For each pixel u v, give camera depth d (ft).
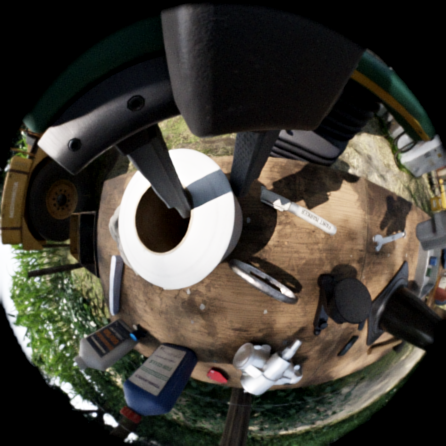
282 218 0.652
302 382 0.583
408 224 0.382
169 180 0.213
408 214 0.377
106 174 4.815
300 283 0.633
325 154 0.816
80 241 2.546
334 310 0.374
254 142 0.207
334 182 0.579
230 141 3.487
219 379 0.693
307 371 0.586
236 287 0.704
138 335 0.776
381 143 2.077
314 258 0.617
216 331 0.733
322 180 0.597
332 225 0.549
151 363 0.539
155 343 0.860
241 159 0.289
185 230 0.758
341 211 0.576
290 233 0.645
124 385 0.264
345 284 0.396
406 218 0.391
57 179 2.278
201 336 0.757
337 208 0.582
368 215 0.527
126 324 0.925
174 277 0.392
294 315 0.637
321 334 0.589
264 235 0.672
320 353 0.577
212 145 3.592
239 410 0.535
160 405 0.222
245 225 0.691
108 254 0.939
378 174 2.373
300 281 0.634
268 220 0.667
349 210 0.562
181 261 0.384
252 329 0.687
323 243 0.606
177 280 0.391
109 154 4.867
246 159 0.264
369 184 0.509
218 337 0.732
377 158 2.296
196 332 0.763
